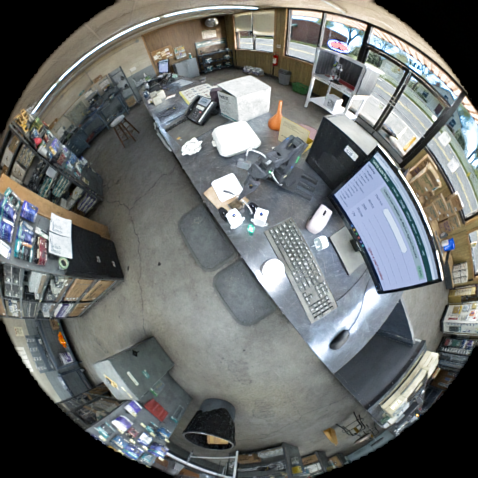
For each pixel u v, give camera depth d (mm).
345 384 585
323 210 531
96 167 2273
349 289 510
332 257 558
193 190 1831
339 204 514
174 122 880
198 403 943
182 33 1570
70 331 1085
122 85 2211
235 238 601
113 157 2273
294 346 1232
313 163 655
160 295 1453
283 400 949
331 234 587
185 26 1314
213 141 715
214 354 1236
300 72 2307
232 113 764
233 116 783
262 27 1453
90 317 1284
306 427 614
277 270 482
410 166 1622
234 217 532
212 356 1227
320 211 533
